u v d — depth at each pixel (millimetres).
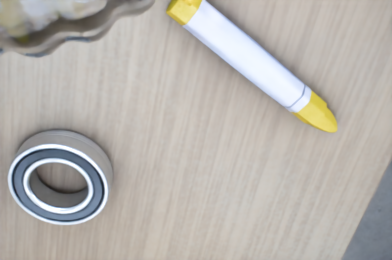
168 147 313
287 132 305
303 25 270
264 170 320
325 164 316
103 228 350
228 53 262
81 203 317
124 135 310
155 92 294
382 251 1506
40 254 365
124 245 358
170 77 288
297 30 271
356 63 280
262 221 342
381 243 1490
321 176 321
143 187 330
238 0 264
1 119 307
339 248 353
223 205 336
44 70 289
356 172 319
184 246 356
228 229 347
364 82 286
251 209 337
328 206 333
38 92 296
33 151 298
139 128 307
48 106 301
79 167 302
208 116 301
